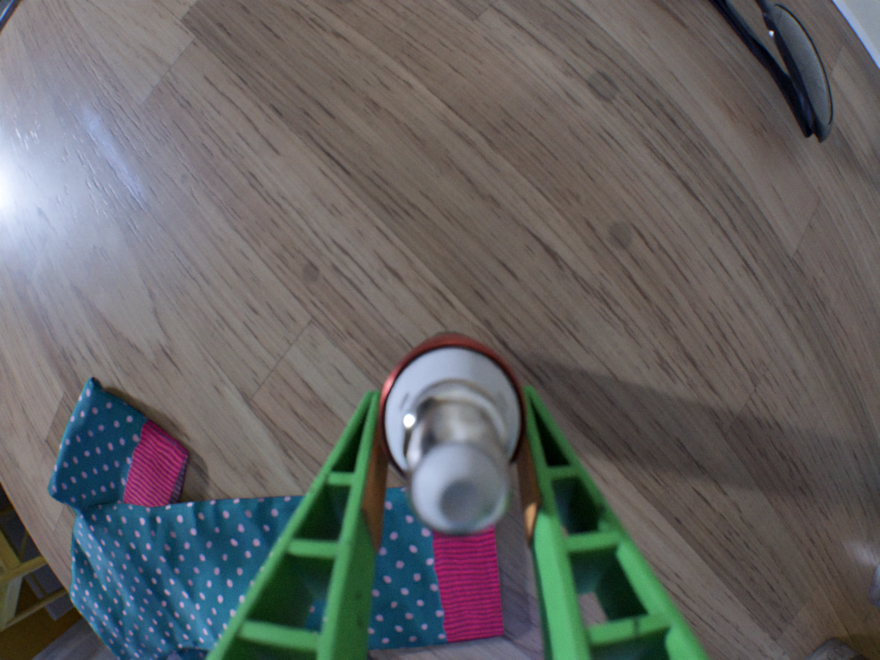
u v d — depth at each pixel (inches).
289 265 5.52
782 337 5.52
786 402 5.52
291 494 5.53
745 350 5.52
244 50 5.50
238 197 5.51
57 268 5.51
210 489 5.53
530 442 3.05
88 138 5.51
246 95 5.51
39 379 5.52
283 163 5.51
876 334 5.52
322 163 5.51
